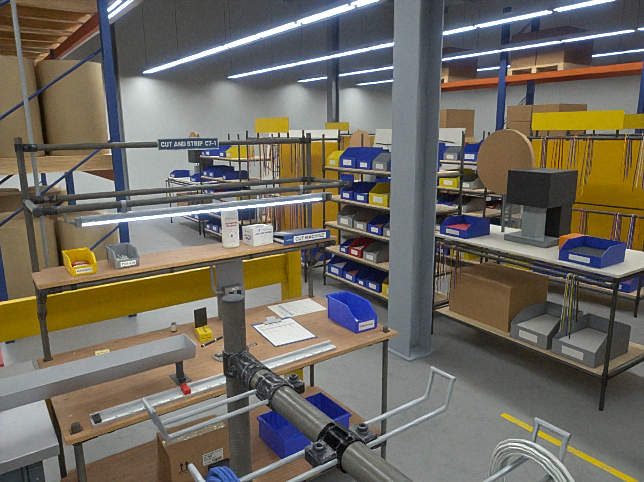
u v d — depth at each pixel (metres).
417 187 3.861
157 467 2.415
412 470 2.678
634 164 5.057
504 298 3.871
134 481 2.320
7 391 1.735
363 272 5.454
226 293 2.630
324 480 2.609
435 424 3.092
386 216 5.207
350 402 3.352
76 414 1.804
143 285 2.653
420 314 4.119
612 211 5.284
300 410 0.489
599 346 3.288
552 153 5.710
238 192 2.244
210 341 2.387
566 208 3.793
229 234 2.521
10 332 2.325
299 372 3.349
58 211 1.831
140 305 2.662
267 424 2.543
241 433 0.630
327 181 2.735
